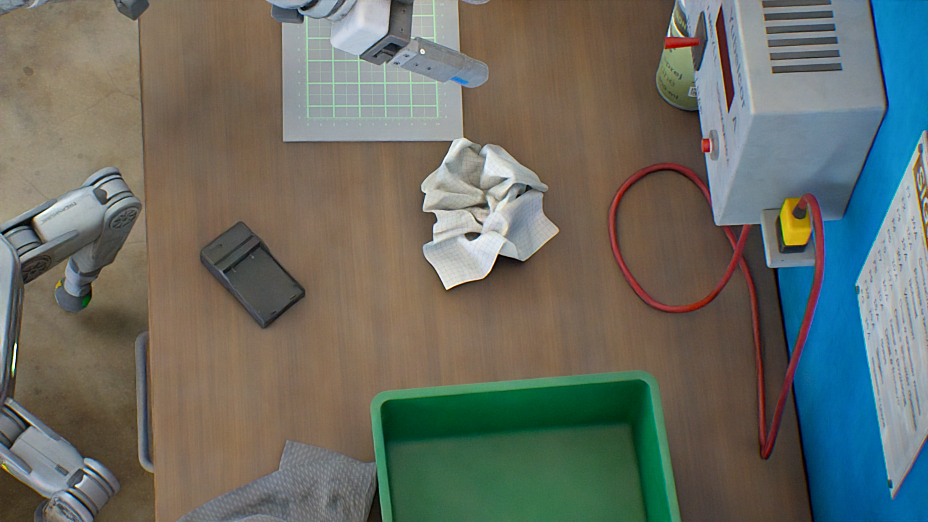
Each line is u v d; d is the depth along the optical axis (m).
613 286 2.647
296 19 2.297
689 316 2.634
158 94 2.732
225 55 2.753
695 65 2.413
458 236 2.662
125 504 3.439
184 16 2.773
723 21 2.288
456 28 2.769
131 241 3.602
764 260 2.662
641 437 2.541
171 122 2.718
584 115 2.730
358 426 2.577
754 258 2.663
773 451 2.574
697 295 2.644
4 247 3.299
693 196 2.692
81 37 3.739
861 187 2.310
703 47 2.375
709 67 2.364
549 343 2.619
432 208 2.641
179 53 2.753
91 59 3.724
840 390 2.422
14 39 3.735
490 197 2.648
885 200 2.231
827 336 2.462
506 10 2.783
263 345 2.612
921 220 2.110
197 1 2.781
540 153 2.710
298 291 2.626
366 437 2.572
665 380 2.604
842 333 2.404
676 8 2.618
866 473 2.342
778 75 2.214
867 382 2.322
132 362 3.525
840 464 2.437
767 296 2.645
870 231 2.286
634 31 2.774
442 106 2.728
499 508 2.539
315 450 2.564
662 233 2.673
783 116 2.203
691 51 2.446
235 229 2.647
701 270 2.656
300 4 2.211
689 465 2.566
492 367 2.606
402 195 2.686
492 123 2.724
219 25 2.769
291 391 2.591
